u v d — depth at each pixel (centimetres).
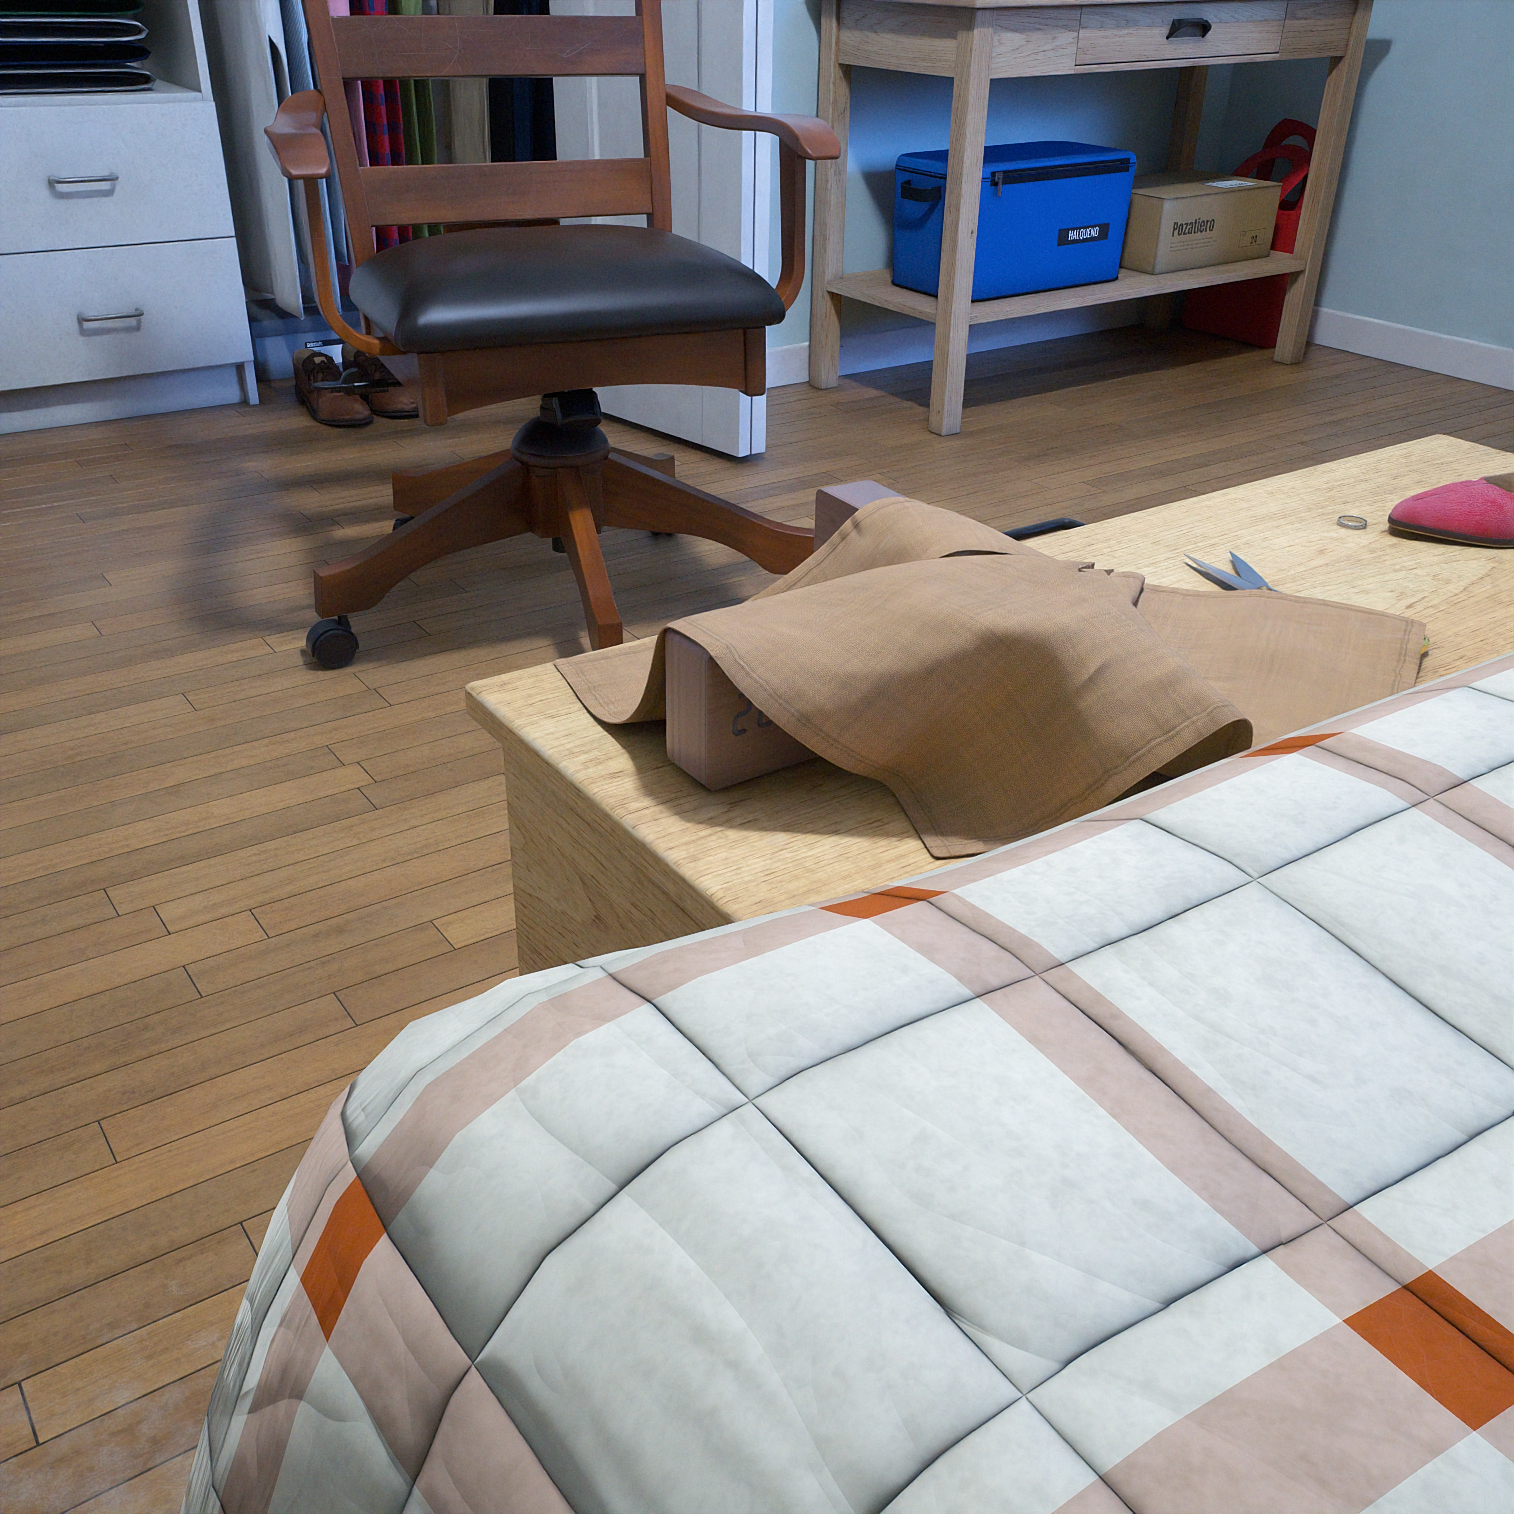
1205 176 336.9
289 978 140.5
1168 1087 38.6
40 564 228.1
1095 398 317.1
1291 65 348.1
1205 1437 29.6
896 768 77.7
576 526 192.5
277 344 317.7
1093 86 338.9
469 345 172.1
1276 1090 39.2
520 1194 35.6
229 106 288.0
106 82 283.1
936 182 288.2
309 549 235.5
